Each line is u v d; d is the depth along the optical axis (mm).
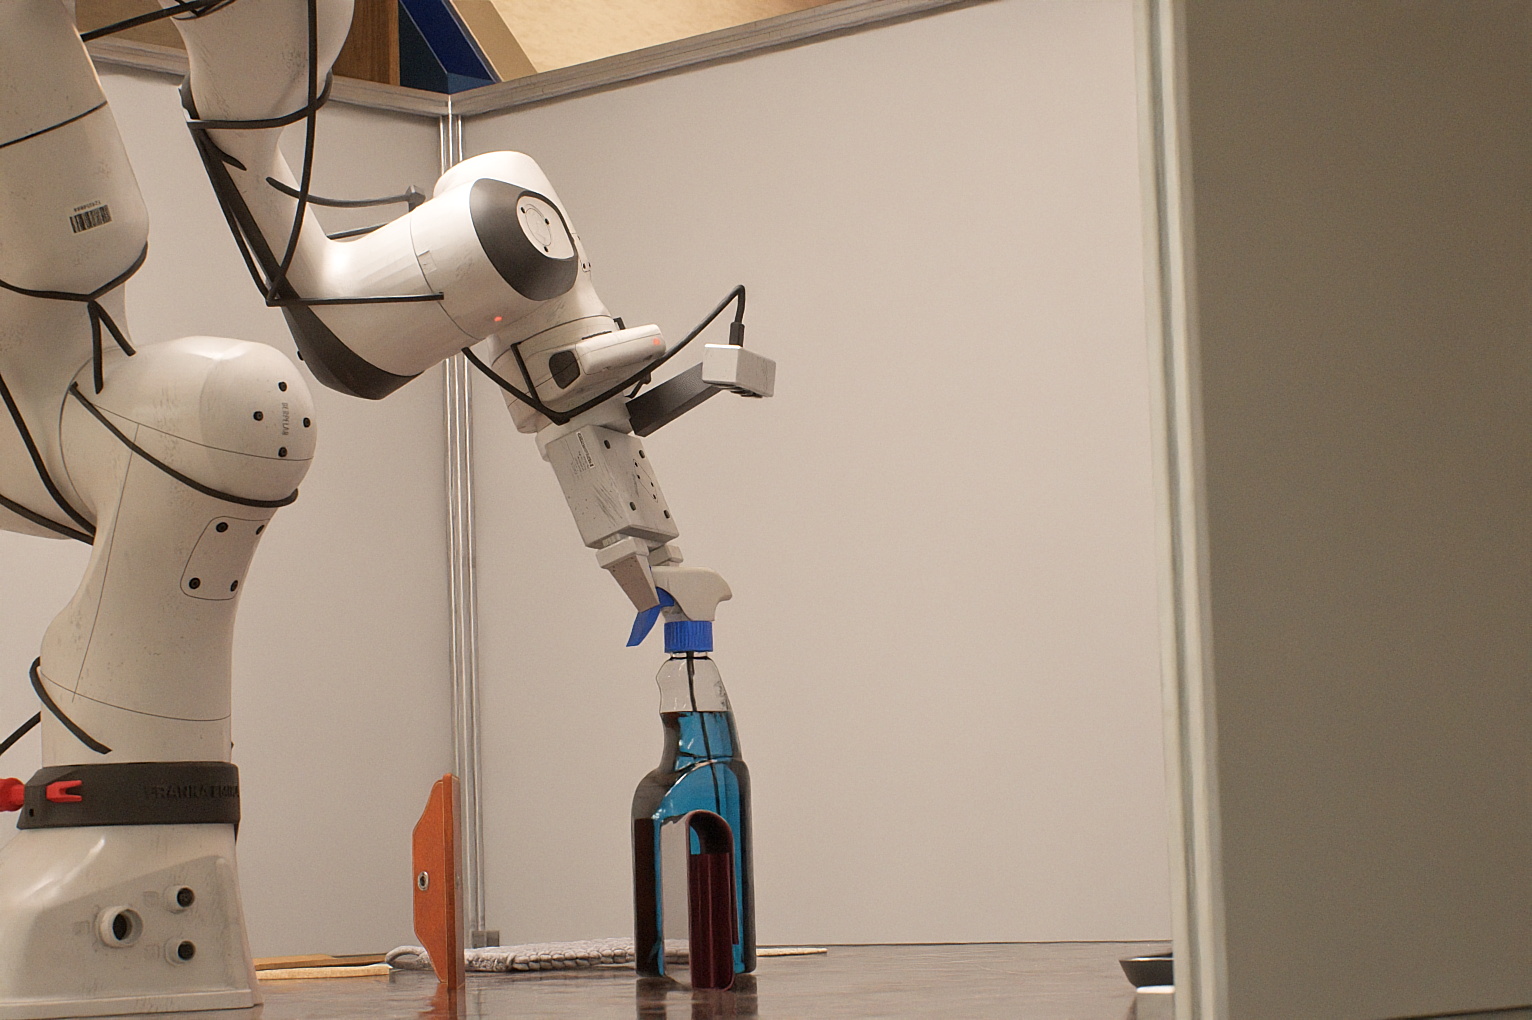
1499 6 1666
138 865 2111
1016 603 3093
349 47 4565
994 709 3104
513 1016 1865
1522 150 1669
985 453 3124
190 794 2140
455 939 2327
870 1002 1897
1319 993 1496
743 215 3327
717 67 3357
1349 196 1563
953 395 3150
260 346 2143
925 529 3164
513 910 3486
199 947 2126
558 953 2707
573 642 3448
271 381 2127
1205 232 1485
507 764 3501
